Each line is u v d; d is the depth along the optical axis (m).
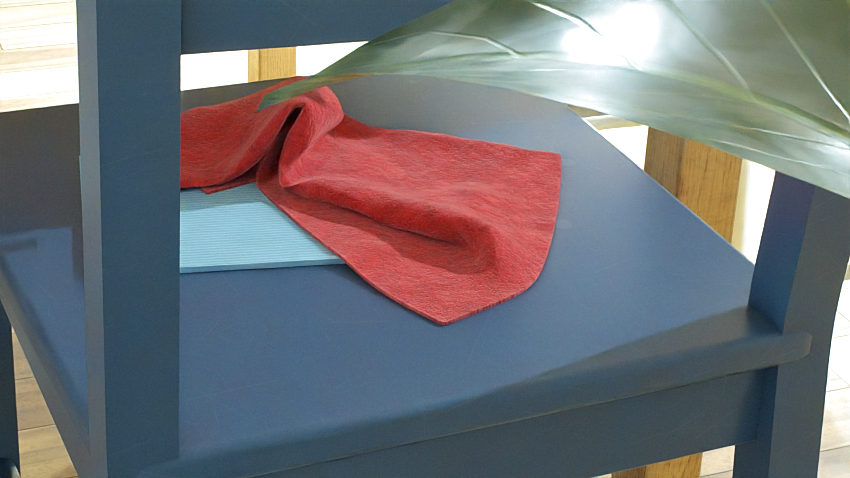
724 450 1.646
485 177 1.074
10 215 1.010
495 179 1.072
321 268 0.967
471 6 0.366
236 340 0.892
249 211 1.019
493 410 0.860
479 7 0.364
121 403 0.767
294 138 1.032
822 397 0.953
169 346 0.762
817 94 0.315
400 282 0.951
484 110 1.184
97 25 0.666
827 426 1.692
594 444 0.914
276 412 0.832
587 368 0.881
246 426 0.820
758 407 0.953
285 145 1.035
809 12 0.335
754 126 0.297
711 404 0.937
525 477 0.904
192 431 0.814
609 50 0.329
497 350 0.894
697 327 0.924
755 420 0.957
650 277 0.973
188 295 0.932
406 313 0.925
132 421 0.775
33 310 0.912
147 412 0.776
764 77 0.318
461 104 1.192
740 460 0.982
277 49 2.284
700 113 0.297
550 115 1.181
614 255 0.996
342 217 1.012
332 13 0.709
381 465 0.860
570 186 1.078
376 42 0.372
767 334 0.922
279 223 1.007
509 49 0.339
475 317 0.924
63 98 2.356
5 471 1.205
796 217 0.895
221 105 1.112
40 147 1.098
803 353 0.934
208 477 0.806
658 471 1.384
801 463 0.964
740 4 0.339
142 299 0.742
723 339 0.914
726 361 0.912
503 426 0.882
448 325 0.915
